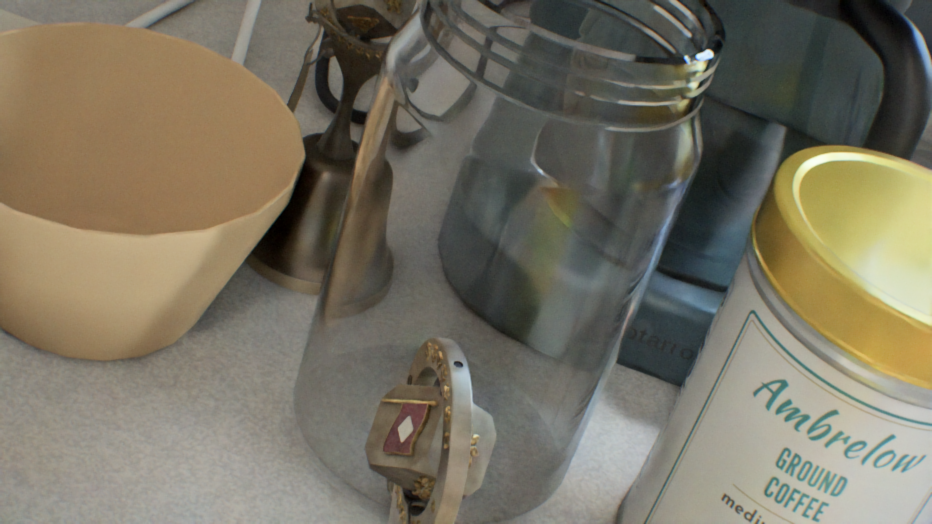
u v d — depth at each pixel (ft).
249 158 1.605
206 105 1.638
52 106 1.615
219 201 1.633
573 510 1.512
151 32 1.622
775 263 1.232
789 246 1.213
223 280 1.487
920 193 1.345
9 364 1.448
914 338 1.148
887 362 1.168
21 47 1.564
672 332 1.686
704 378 1.347
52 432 1.389
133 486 1.364
